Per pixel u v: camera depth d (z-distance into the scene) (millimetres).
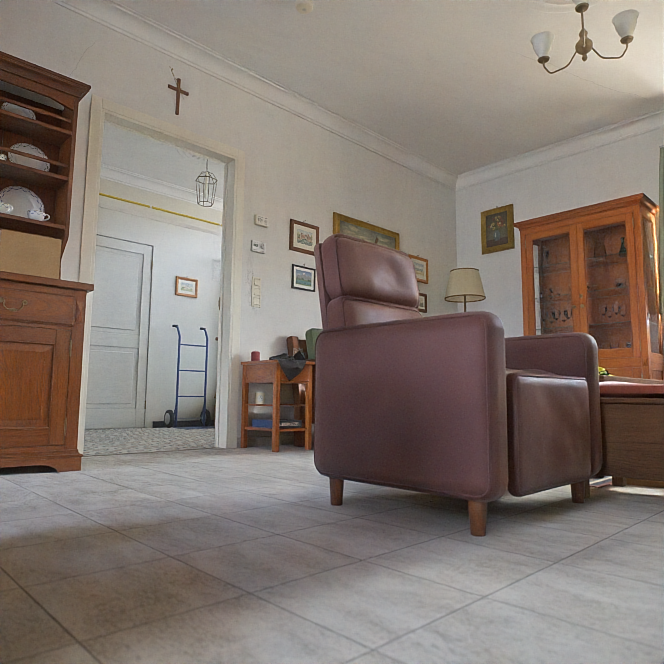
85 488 2074
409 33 3556
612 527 1522
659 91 4182
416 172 5502
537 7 3279
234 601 954
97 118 3252
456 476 1426
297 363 3621
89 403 5462
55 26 3125
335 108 4505
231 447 3728
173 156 5441
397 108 4495
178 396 5937
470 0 3248
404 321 1627
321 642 798
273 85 4140
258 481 2298
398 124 4761
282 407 4073
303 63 3893
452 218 5900
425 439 1510
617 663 736
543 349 1968
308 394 3714
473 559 1215
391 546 1318
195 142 3720
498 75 4011
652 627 853
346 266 2051
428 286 5491
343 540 1369
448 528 1503
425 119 4669
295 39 3629
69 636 804
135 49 3465
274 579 1072
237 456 3230
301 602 953
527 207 5344
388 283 2193
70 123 2958
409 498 1945
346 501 1880
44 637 799
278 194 4208
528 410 1495
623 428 1885
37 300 2480
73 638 798
